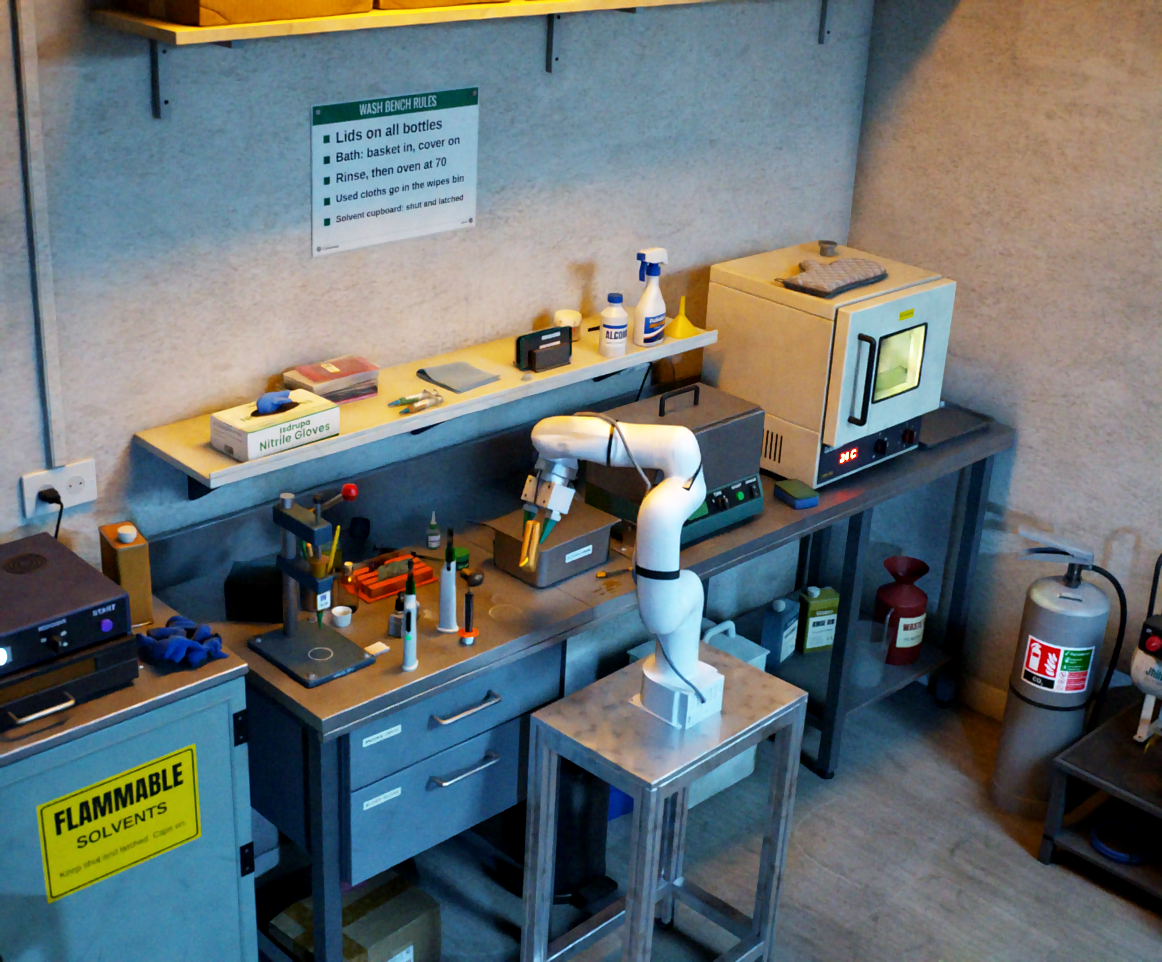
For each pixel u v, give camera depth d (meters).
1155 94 3.682
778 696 3.109
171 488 3.118
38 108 2.656
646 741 2.941
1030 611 3.866
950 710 4.486
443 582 2.997
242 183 3.008
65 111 2.710
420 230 3.348
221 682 2.750
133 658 2.673
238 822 2.886
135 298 2.926
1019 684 3.935
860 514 3.841
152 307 2.958
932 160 4.175
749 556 3.483
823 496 3.706
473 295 3.519
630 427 2.890
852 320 3.503
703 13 3.743
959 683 4.512
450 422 3.594
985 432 4.133
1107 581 4.097
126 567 2.819
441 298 3.456
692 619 2.963
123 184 2.833
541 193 3.564
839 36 4.128
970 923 3.628
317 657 2.899
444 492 3.602
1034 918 3.653
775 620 4.246
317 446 2.986
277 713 2.976
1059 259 3.974
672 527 2.789
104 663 2.633
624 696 3.082
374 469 3.479
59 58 2.670
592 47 3.528
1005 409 4.199
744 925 3.382
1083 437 4.048
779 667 4.299
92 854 2.671
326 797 2.853
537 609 3.138
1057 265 3.983
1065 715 3.899
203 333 3.056
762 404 3.742
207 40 2.533
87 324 2.873
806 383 3.629
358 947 3.211
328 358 3.291
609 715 3.017
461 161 3.366
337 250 3.213
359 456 3.436
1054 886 3.766
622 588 3.237
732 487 3.495
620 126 3.670
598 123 3.618
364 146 3.176
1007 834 3.953
